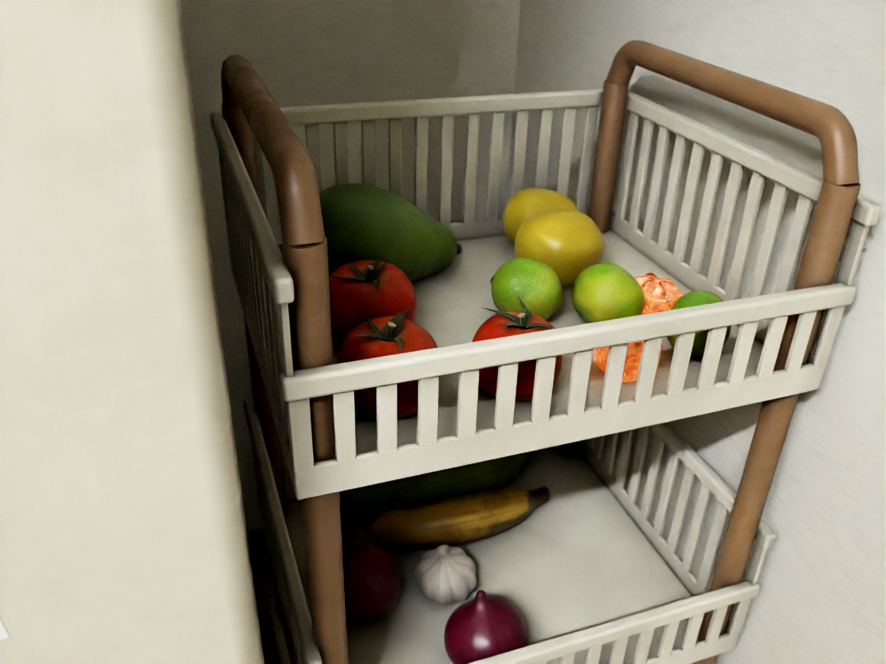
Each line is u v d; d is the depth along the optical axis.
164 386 0.311
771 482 0.586
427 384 0.423
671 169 0.659
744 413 0.657
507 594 0.715
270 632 1.147
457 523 0.741
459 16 0.951
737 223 0.634
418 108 0.655
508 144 1.053
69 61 0.246
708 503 0.682
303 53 0.915
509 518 0.765
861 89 0.500
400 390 0.462
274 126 0.402
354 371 0.400
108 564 0.344
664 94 0.706
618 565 0.749
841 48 0.510
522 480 0.851
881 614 0.540
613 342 0.451
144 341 0.299
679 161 0.648
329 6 0.899
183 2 0.850
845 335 0.541
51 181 0.261
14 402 0.294
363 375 0.403
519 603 0.706
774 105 0.509
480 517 0.749
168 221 0.280
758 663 0.681
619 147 0.719
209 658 0.391
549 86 0.921
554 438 0.476
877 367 0.517
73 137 0.257
